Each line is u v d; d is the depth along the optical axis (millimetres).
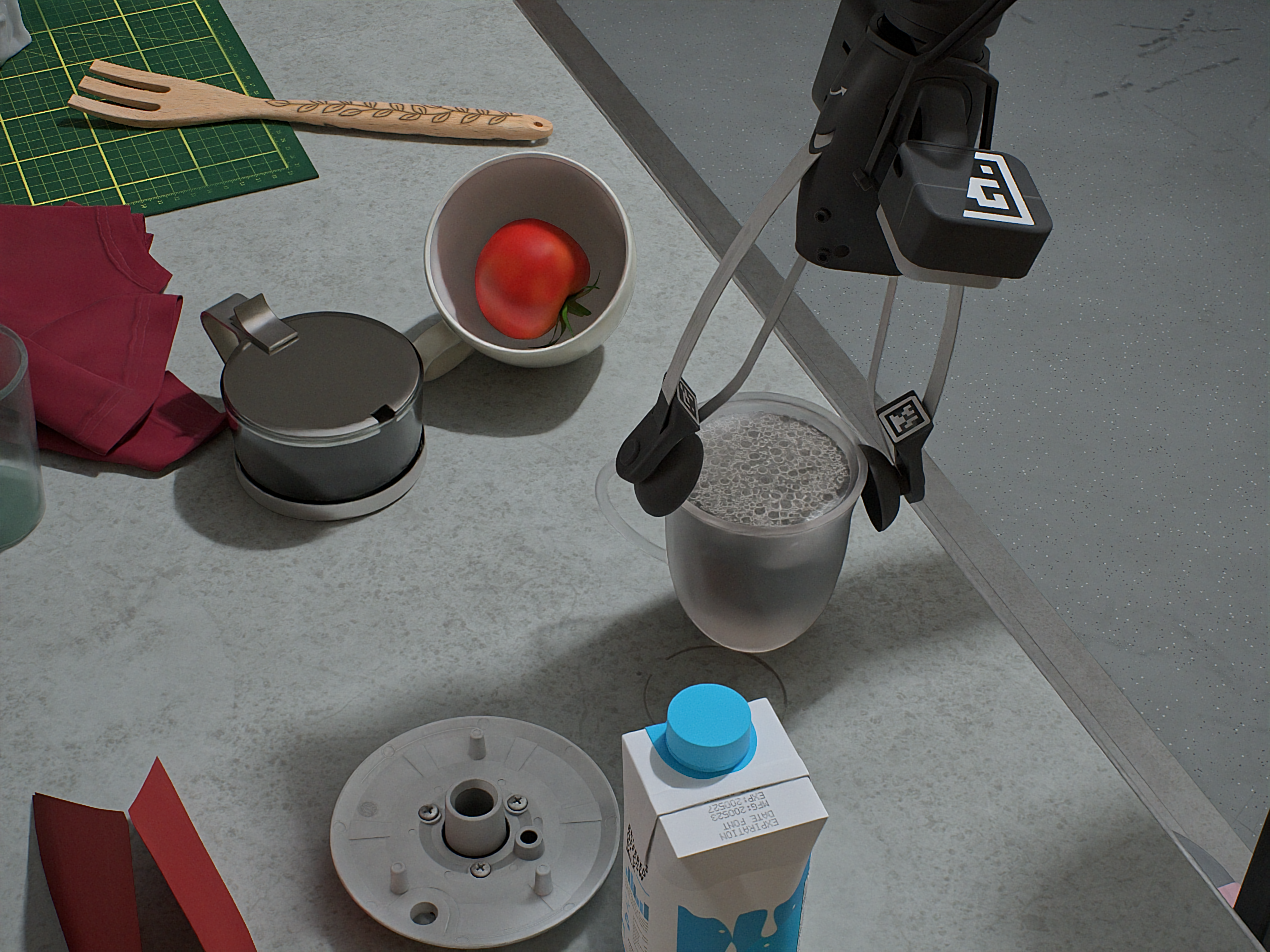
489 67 1328
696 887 706
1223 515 2110
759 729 735
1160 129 2659
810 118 2660
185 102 1272
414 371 1006
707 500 886
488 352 1046
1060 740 911
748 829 702
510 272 1054
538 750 879
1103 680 1933
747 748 724
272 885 844
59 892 827
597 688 929
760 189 2536
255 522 1006
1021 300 2377
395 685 928
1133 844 868
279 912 834
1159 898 847
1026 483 2141
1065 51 2801
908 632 959
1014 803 884
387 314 1131
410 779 866
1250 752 1872
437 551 993
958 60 747
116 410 1033
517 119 1255
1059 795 887
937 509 2105
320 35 1355
